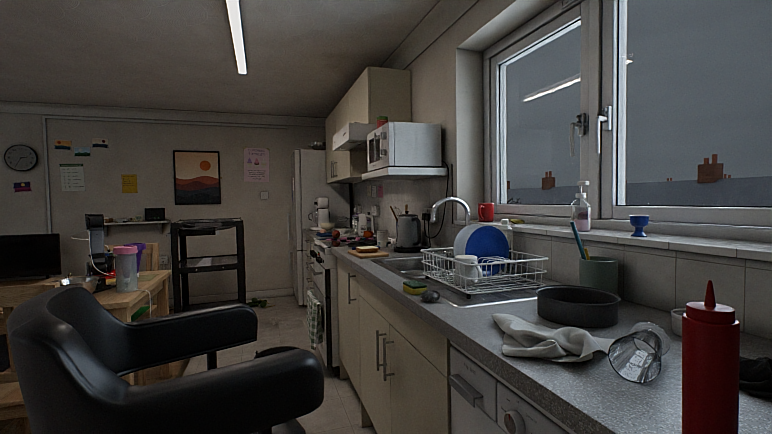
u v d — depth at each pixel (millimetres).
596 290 1041
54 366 666
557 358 733
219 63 2897
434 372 1128
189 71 3062
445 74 2195
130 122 4260
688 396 473
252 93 3717
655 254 1044
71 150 4095
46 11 2074
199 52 2677
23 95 3654
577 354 739
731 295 877
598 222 1428
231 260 3575
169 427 739
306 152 4249
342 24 2287
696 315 464
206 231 3281
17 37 2389
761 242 948
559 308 931
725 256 890
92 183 4165
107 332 1105
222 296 4613
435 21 2208
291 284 4885
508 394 792
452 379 973
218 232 3321
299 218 4248
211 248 4569
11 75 3086
